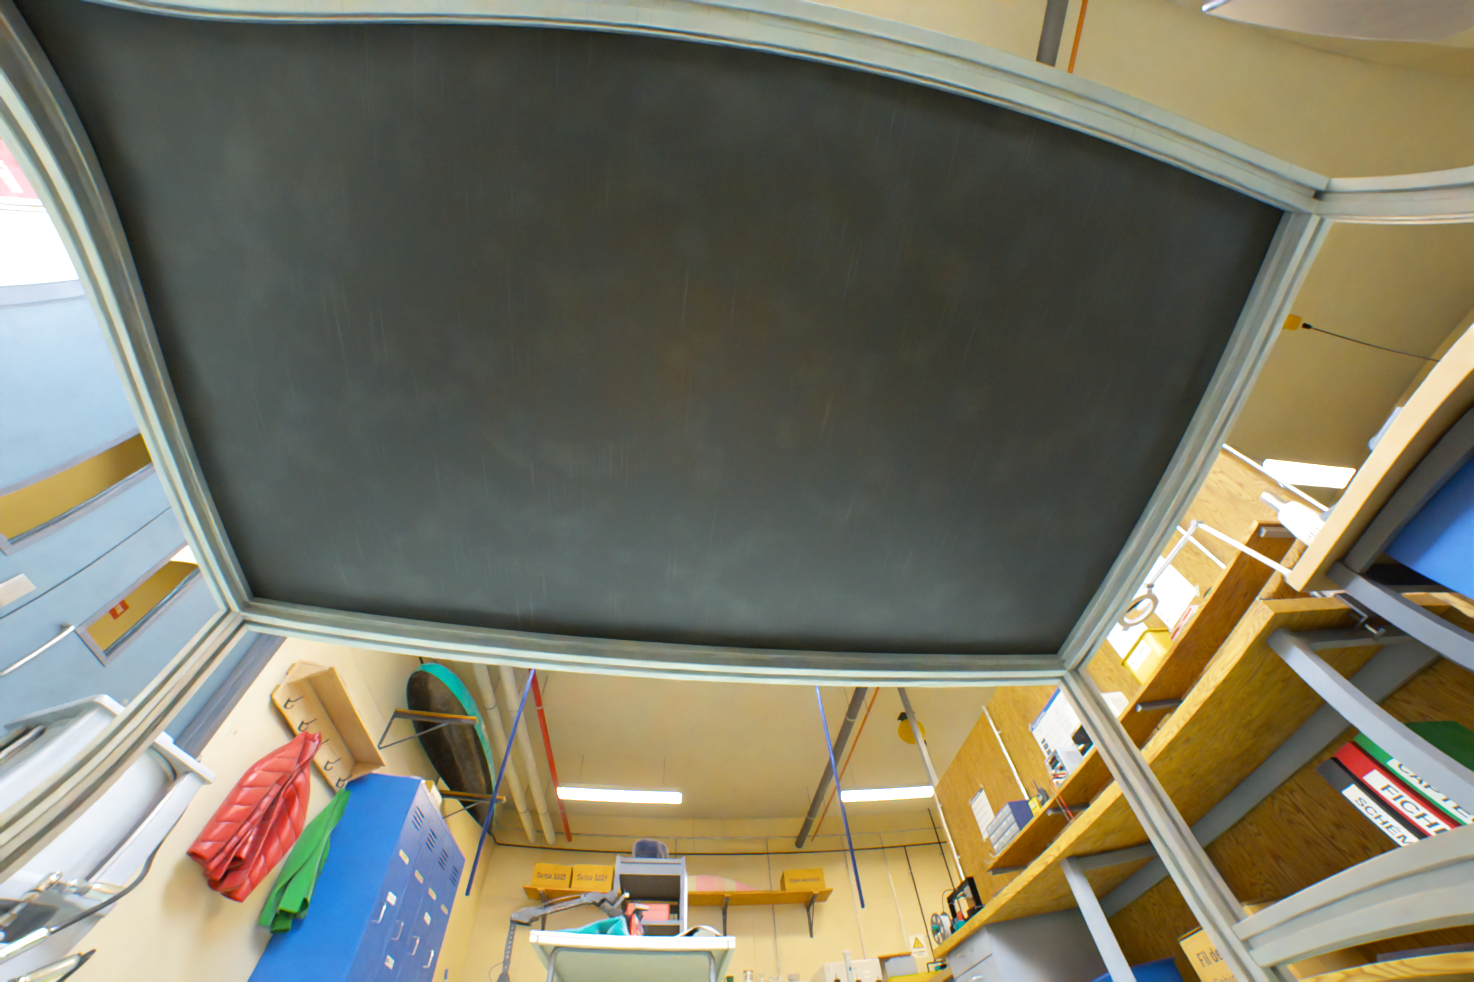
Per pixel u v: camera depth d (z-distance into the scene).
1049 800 2.155
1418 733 0.850
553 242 0.515
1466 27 0.538
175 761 1.227
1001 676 0.842
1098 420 0.648
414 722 3.589
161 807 1.146
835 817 6.250
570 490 0.664
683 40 0.428
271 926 1.959
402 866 2.596
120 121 0.411
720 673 0.801
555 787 4.999
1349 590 0.887
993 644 0.857
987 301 0.565
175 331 0.523
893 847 5.862
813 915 5.040
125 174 0.434
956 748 5.618
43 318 1.247
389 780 2.880
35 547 1.256
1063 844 1.516
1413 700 1.079
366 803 2.723
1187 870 0.544
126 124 0.413
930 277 0.550
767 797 5.906
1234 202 0.507
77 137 0.406
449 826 4.315
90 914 0.895
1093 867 1.521
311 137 0.442
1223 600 1.519
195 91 0.406
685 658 0.786
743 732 5.188
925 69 0.416
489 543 0.700
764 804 5.993
